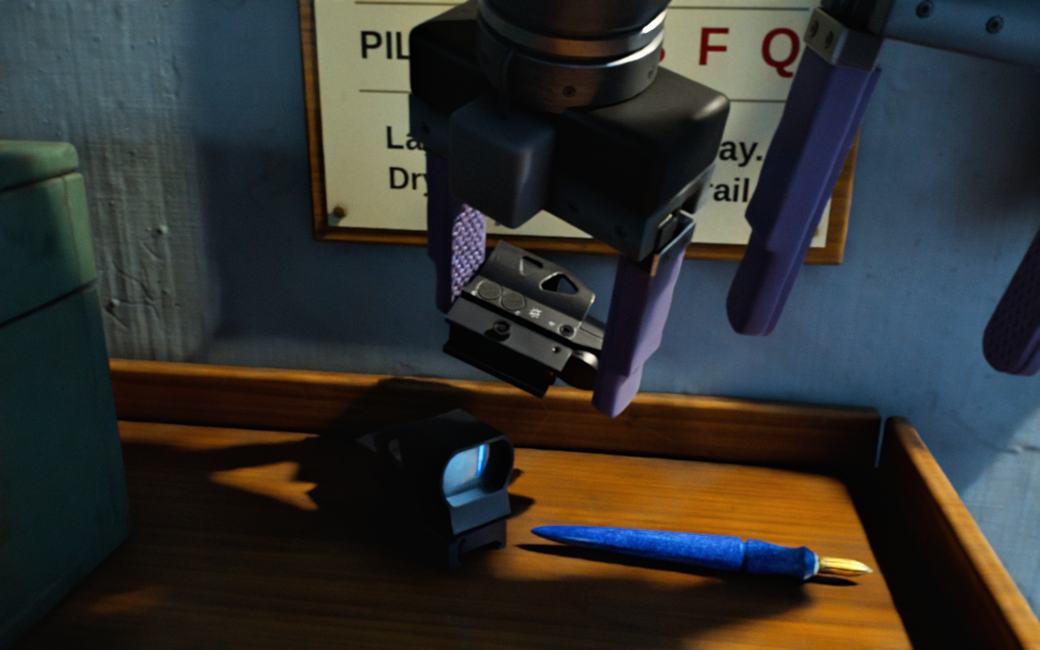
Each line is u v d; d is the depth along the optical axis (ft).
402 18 1.410
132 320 1.678
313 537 1.326
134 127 1.558
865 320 1.505
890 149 1.414
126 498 1.300
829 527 1.378
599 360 1.241
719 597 1.204
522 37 0.926
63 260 1.127
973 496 1.581
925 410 1.542
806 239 0.943
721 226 1.451
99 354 1.214
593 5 0.872
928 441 1.559
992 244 1.440
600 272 1.536
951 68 1.366
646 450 1.582
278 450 1.592
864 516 1.412
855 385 1.543
